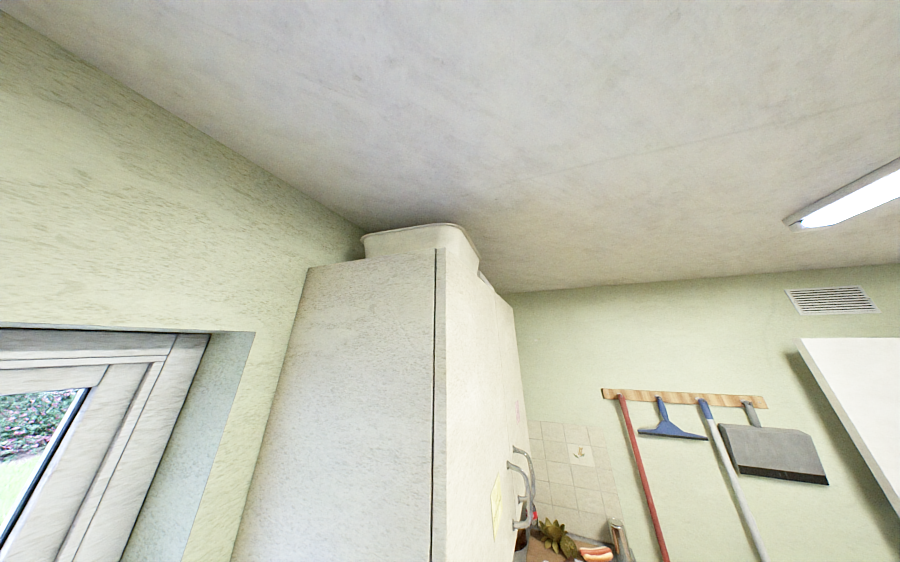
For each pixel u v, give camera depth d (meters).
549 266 1.075
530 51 0.284
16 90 0.246
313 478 0.333
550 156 0.443
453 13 0.251
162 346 0.389
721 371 1.123
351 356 0.390
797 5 0.246
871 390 0.833
